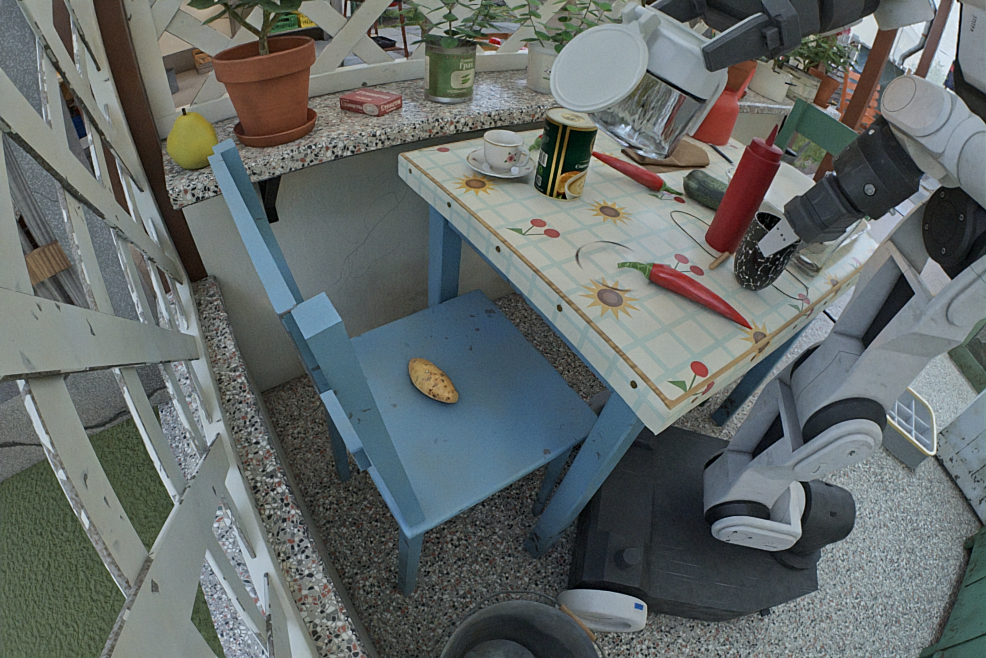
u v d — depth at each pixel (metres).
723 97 0.799
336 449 1.028
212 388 0.702
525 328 1.513
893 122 0.261
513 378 0.809
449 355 0.834
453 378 0.803
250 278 1.009
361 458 0.481
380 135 0.705
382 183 1.009
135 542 0.230
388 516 1.111
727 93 0.793
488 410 0.766
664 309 0.512
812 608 0.957
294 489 0.956
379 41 3.218
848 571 1.011
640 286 0.535
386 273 1.234
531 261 0.552
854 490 1.172
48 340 0.195
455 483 0.685
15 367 0.153
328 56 0.765
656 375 0.449
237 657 0.880
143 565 0.222
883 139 0.290
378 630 0.945
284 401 1.300
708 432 1.294
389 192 1.038
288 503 0.642
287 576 0.578
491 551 1.068
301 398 1.309
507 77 0.932
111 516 0.214
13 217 0.187
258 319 1.111
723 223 0.568
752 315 0.520
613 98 0.262
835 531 0.766
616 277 0.542
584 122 0.560
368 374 0.801
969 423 1.079
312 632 0.536
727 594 0.841
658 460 1.038
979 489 1.063
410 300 1.366
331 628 0.541
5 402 0.919
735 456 0.814
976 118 0.170
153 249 0.624
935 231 0.334
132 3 0.485
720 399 1.373
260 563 0.542
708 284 0.550
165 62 3.572
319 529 1.080
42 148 0.231
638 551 0.825
